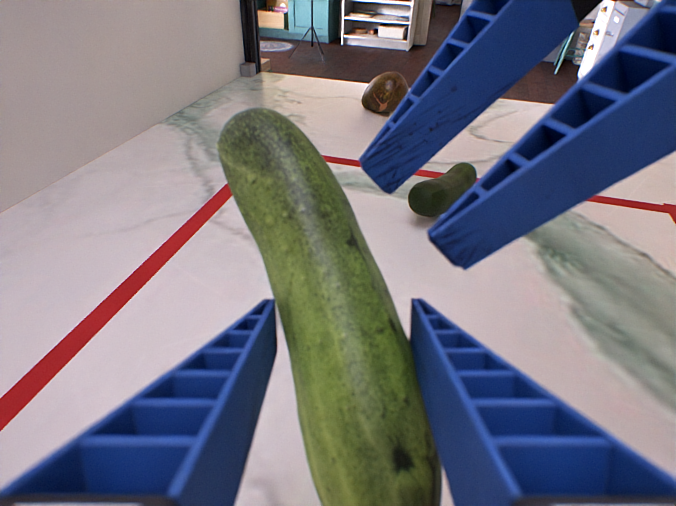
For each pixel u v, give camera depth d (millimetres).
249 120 169
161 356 377
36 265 470
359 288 150
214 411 88
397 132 172
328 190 162
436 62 175
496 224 132
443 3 8041
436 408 117
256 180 162
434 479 138
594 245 534
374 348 142
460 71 166
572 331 417
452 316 428
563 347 400
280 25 5230
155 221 545
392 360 143
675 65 105
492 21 160
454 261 143
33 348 380
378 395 136
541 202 129
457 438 95
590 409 349
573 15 169
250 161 164
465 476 89
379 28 4993
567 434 88
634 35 118
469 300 447
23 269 464
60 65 591
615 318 433
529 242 534
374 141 175
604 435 80
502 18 160
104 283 450
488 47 165
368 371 138
